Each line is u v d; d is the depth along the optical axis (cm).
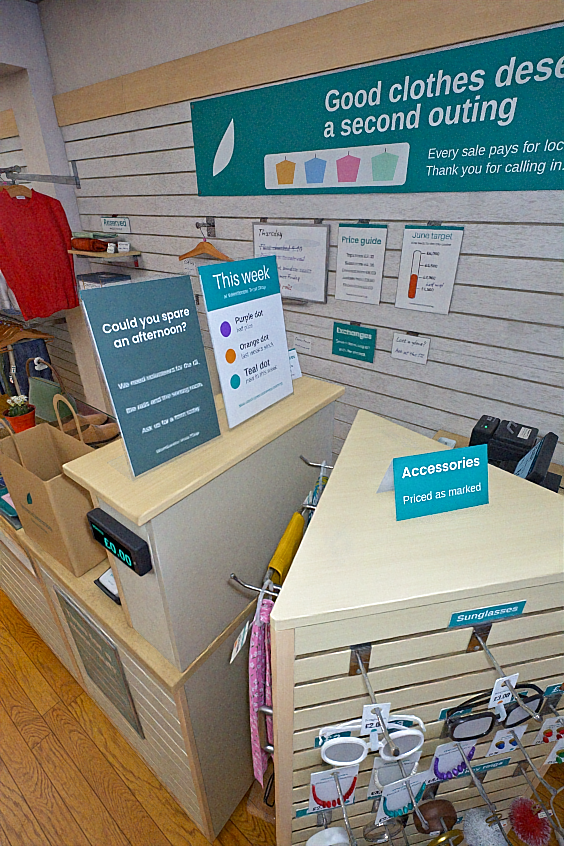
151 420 65.8
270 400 88.4
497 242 134.5
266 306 83.2
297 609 44.3
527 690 61.5
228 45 164.3
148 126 207.4
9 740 150.9
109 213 253.0
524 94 116.6
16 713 158.9
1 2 214.2
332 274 175.5
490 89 120.7
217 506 75.6
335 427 206.4
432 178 138.5
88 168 249.0
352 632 46.8
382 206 152.4
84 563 103.3
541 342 137.5
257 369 83.5
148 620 82.2
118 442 76.5
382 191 149.9
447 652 52.6
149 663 83.8
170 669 82.7
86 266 286.8
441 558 50.7
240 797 127.4
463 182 133.5
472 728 48.7
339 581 47.6
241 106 171.4
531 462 109.7
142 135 212.2
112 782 139.9
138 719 117.2
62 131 251.0
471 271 142.4
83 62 220.8
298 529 77.7
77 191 264.6
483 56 119.0
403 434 78.0
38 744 149.8
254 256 195.9
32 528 110.1
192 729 91.7
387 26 129.8
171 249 231.0
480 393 156.1
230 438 77.8
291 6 147.4
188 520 70.2
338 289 175.7
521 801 75.7
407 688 55.1
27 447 111.0
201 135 189.1
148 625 83.4
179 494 63.7
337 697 52.7
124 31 196.6
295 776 60.8
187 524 70.3
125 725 134.5
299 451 94.5
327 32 140.8
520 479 65.2
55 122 248.1
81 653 130.5
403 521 56.6
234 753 114.1
